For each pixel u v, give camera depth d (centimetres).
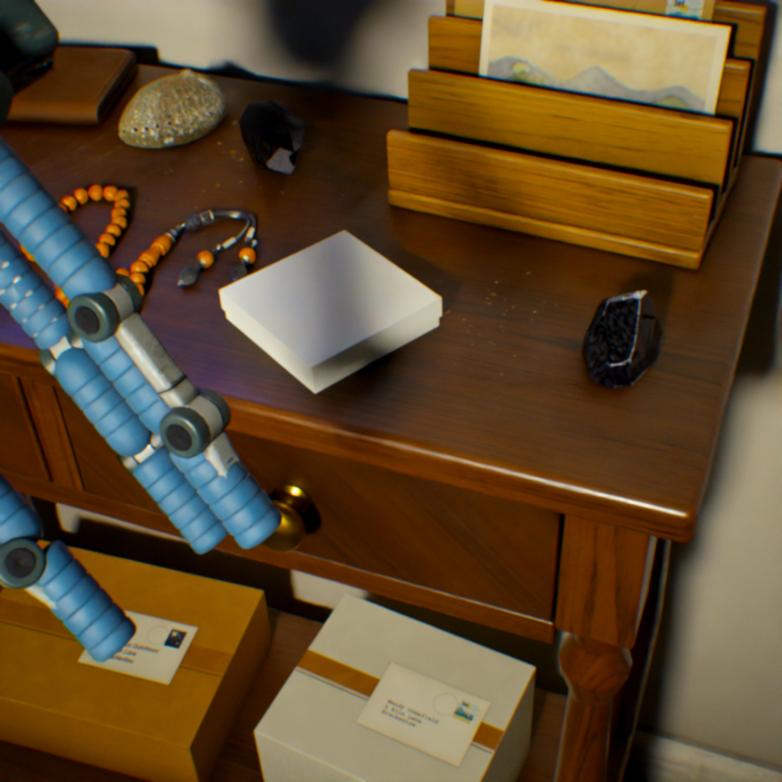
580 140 70.0
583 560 62.9
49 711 111.7
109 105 85.0
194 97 81.9
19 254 39.7
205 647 116.2
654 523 55.3
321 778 102.0
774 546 104.2
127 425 39.4
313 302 64.2
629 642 65.9
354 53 88.1
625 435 58.2
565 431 58.6
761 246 70.0
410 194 73.4
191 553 139.7
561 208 69.5
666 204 66.3
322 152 80.0
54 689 113.2
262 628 122.8
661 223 67.2
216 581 122.4
